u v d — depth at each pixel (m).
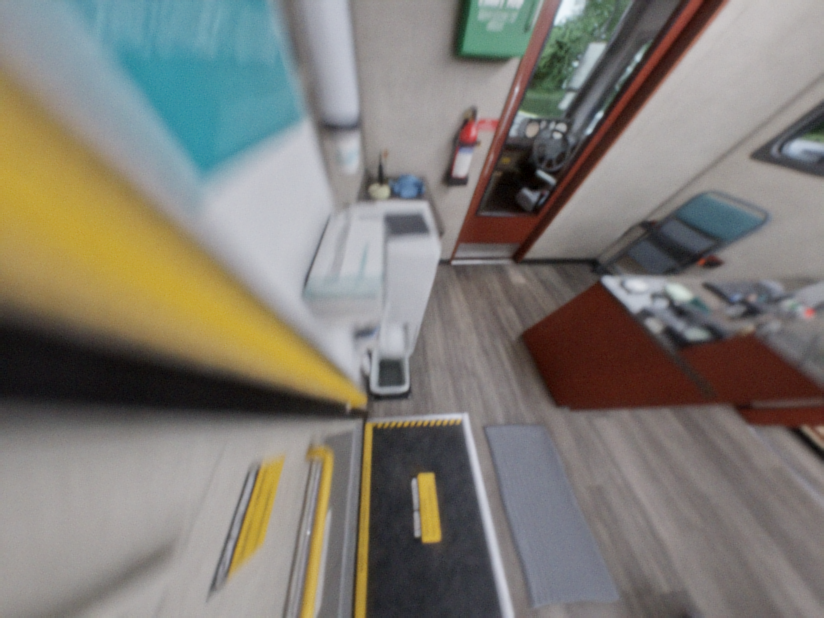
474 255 2.035
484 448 1.032
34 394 0.077
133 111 0.076
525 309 1.651
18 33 0.051
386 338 0.628
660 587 0.755
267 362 0.145
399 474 0.957
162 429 0.144
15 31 0.051
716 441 1.078
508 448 1.030
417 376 1.264
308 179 0.249
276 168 0.178
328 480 0.362
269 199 0.168
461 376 1.272
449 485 0.937
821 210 0.924
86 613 0.095
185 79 0.097
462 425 1.100
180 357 0.132
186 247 0.143
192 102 0.100
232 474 0.207
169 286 0.074
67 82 0.060
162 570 0.126
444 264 2.000
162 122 0.087
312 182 0.262
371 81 0.886
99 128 0.098
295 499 0.338
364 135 1.060
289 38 0.293
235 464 0.211
